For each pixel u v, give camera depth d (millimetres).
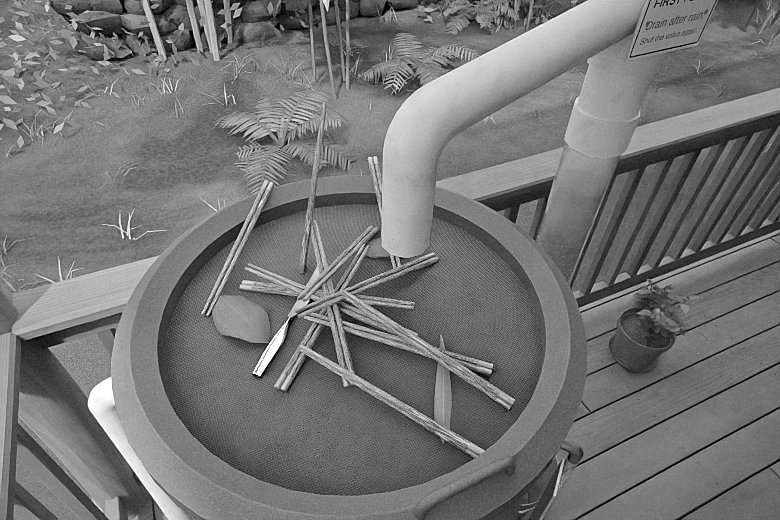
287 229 834
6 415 957
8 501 861
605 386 2139
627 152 1659
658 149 1699
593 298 2326
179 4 4612
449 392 622
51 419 1284
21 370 1156
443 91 547
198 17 4660
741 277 2622
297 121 3328
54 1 4185
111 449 1522
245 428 586
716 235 2518
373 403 612
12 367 1034
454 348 673
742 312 2454
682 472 1892
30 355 1162
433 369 648
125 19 4417
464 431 590
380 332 664
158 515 1737
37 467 1167
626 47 703
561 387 586
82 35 4448
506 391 629
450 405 612
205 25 4548
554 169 1581
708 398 2130
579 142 820
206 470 512
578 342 642
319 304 721
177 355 654
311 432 584
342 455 566
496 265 787
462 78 557
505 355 667
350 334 684
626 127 784
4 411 962
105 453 1495
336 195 868
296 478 547
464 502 499
